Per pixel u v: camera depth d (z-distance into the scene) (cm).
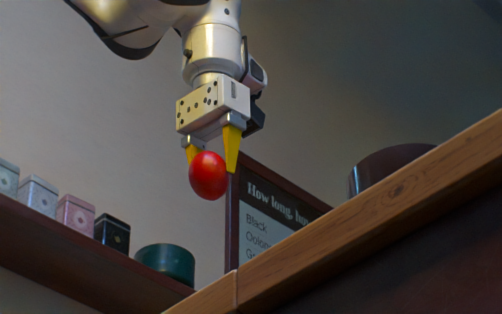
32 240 204.5
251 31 290.8
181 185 253.5
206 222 255.2
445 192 92.1
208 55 161.4
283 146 284.2
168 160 253.2
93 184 235.0
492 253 88.8
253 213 266.1
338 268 101.0
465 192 91.9
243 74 165.0
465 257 90.7
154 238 242.1
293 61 299.3
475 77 367.3
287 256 103.9
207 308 110.3
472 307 88.6
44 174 226.6
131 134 247.7
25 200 208.2
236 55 163.4
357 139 308.2
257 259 107.0
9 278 212.3
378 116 319.3
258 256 107.0
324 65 308.9
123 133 246.1
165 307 223.1
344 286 100.0
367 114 315.7
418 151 107.1
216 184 156.8
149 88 256.7
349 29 323.8
